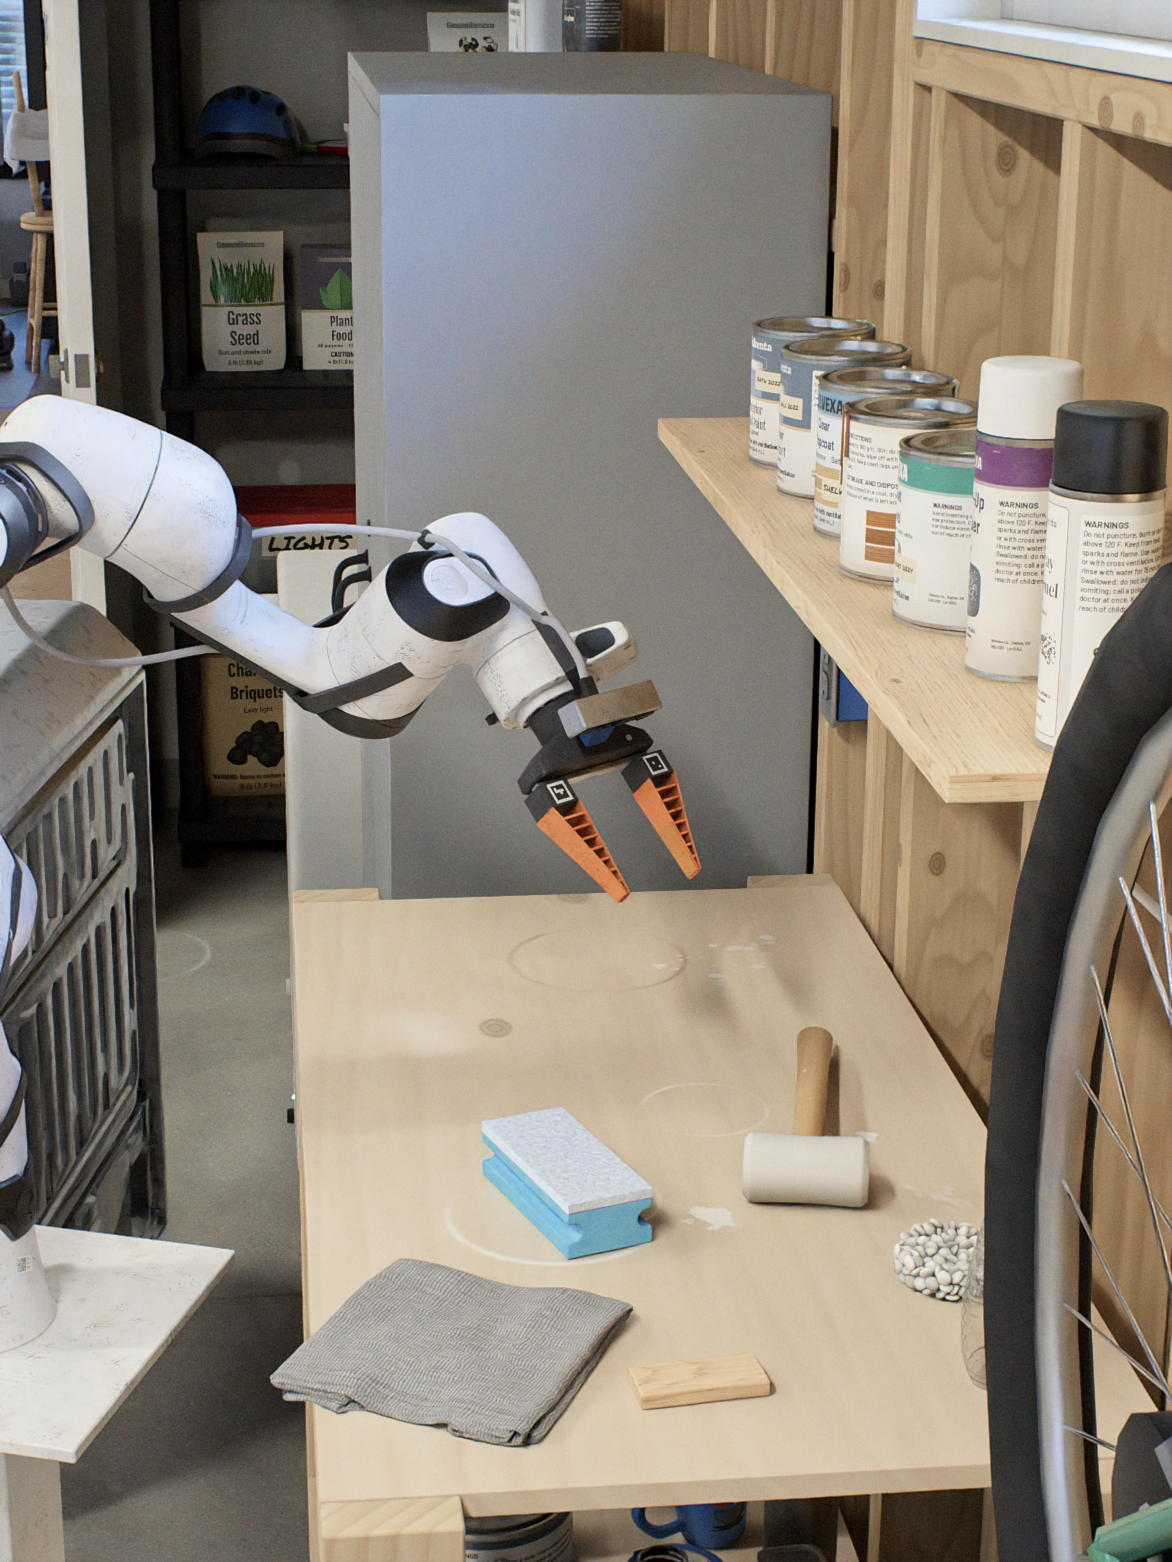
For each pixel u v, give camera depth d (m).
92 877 3.534
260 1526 3.303
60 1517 2.363
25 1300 2.229
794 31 3.122
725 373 2.856
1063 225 2.012
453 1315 1.930
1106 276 2.007
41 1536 2.326
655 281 2.819
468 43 5.361
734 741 2.979
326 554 4.547
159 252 5.225
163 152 5.153
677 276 2.820
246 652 2.246
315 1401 1.834
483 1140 2.157
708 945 2.659
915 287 2.520
